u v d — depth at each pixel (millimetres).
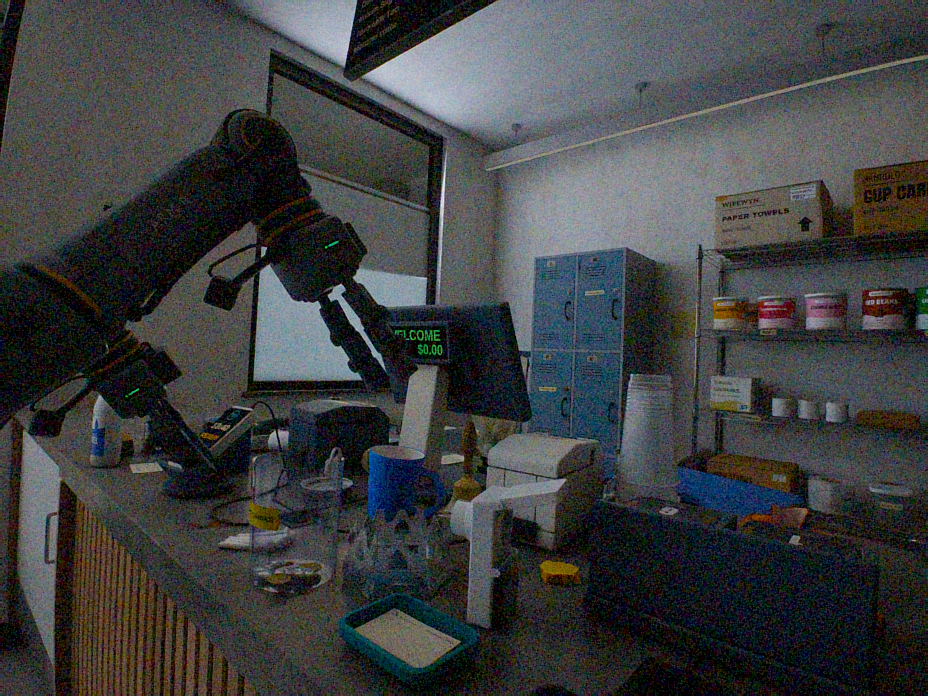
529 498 474
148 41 2093
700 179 2913
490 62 2724
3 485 1757
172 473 873
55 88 1854
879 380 2308
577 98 3061
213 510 786
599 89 2944
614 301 2722
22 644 1777
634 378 2824
